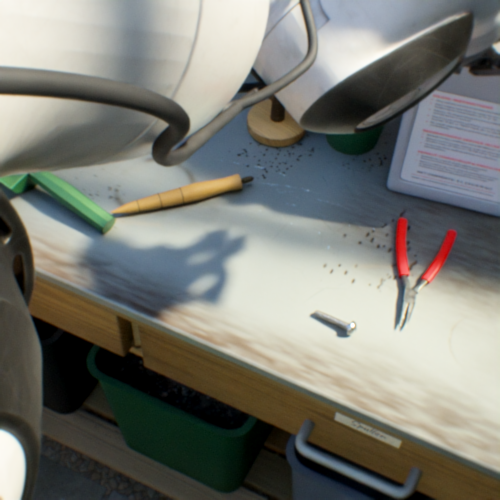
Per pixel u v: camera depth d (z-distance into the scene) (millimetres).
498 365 821
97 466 1629
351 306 862
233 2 246
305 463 1313
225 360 842
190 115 260
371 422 793
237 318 849
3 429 146
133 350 1003
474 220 939
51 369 1348
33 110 194
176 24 221
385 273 889
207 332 838
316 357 823
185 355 904
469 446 767
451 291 877
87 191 954
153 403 1206
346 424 850
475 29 507
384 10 421
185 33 226
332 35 433
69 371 1394
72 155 230
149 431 1341
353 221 934
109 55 203
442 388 804
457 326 849
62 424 1504
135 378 1329
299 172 980
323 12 435
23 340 155
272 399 887
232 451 1248
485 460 759
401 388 803
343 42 432
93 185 960
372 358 823
